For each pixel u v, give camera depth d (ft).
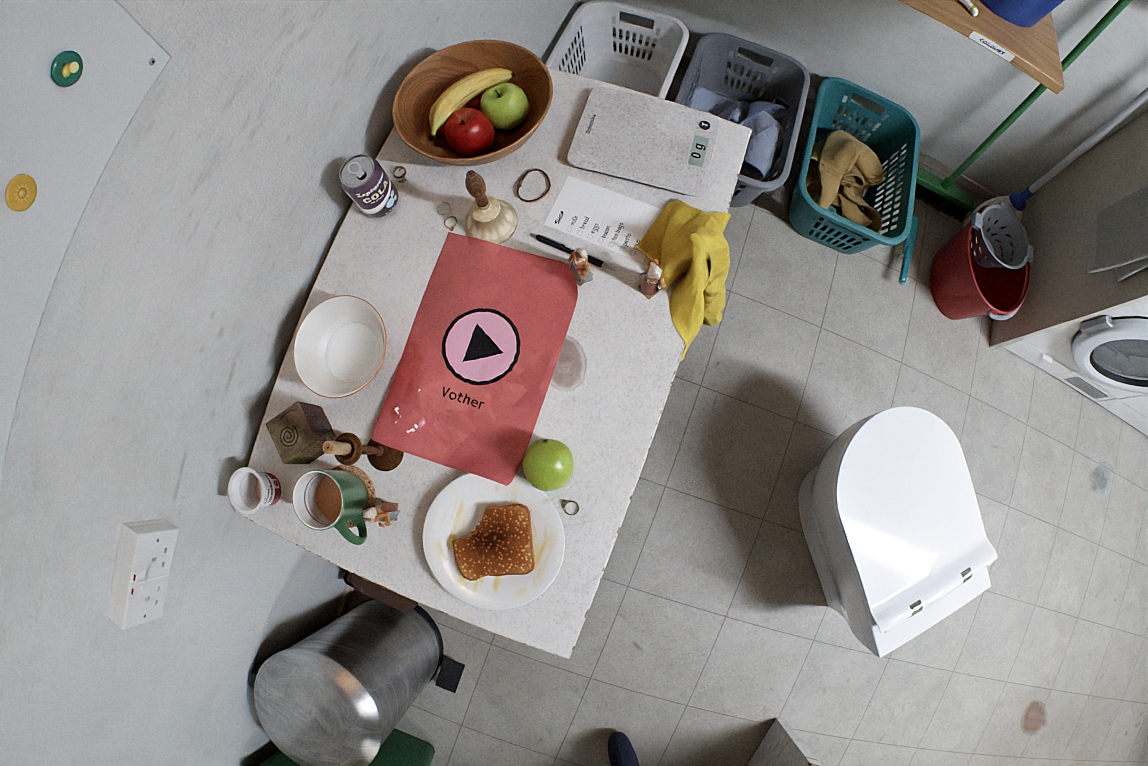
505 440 2.537
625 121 2.645
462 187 2.679
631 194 2.662
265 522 2.517
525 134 2.382
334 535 2.509
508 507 2.443
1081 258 3.647
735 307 5.106
